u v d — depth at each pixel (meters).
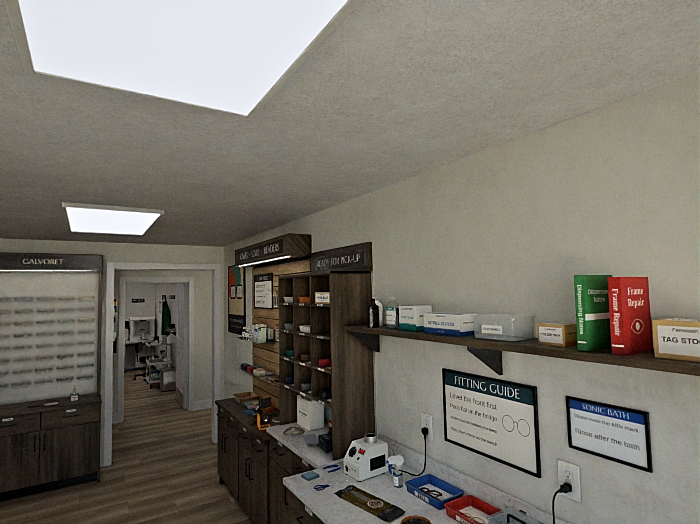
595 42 1.051
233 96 1.240
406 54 1.086
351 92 1.287
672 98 1.258
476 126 1.579
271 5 0.851
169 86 1.172
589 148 1.465
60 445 4.012
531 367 1.629
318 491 1.979
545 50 1.082
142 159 1.876
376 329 2.119
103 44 0.970
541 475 1.586
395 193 2.389
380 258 2.501
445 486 1.950
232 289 5.033
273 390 3.838
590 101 1.386
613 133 1.399
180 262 5.113
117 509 3.627
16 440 3.841
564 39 1.035
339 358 2.397
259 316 4.180
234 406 3.879
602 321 1.312
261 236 4.225
